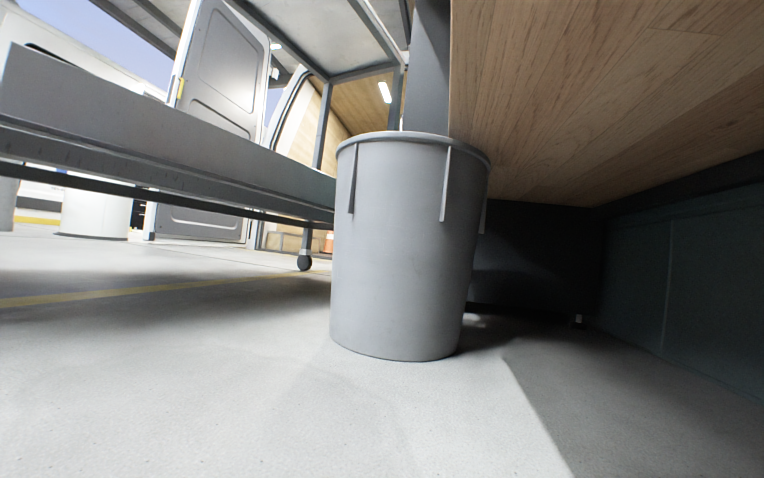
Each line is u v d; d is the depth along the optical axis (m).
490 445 0.166
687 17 0.113
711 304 0.294
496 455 0.156
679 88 0.164
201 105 1.732
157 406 0.160
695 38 0.123
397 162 0.293
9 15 1.705
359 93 3.026
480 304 0.761
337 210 0.350
